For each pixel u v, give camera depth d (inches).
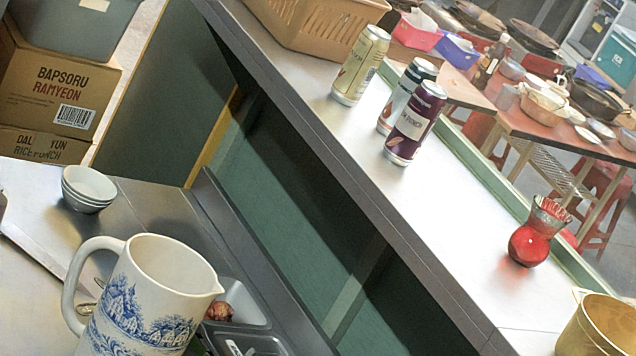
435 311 83.22
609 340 65.60
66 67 110.43
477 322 63.05
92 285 81.18
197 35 107.94
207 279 72.50
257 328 86.71
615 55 299.14
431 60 183.92
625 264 251.15
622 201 239.47
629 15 305.10
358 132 76.84
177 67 109.69
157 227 92.51
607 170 234.78
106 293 70.33
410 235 67.87
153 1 247.77
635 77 284.85
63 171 88.36
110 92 114.27
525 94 194.57
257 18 86.84
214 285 71.36
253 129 102.55
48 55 108.87
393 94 78.01
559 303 68.84
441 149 81.97
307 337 86.43
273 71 79.97
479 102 183.72
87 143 116.84
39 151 114.23
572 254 74.22
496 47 190.03
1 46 109.47
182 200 98.39
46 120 112.70
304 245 95.11
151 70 113.14
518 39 224.69
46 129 113.27
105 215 90.14
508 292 66.60
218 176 104.29
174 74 109.91
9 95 109.27
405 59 181.51
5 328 72.27
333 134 74.39
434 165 78.51
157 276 74.08
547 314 66.62
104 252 85.58
